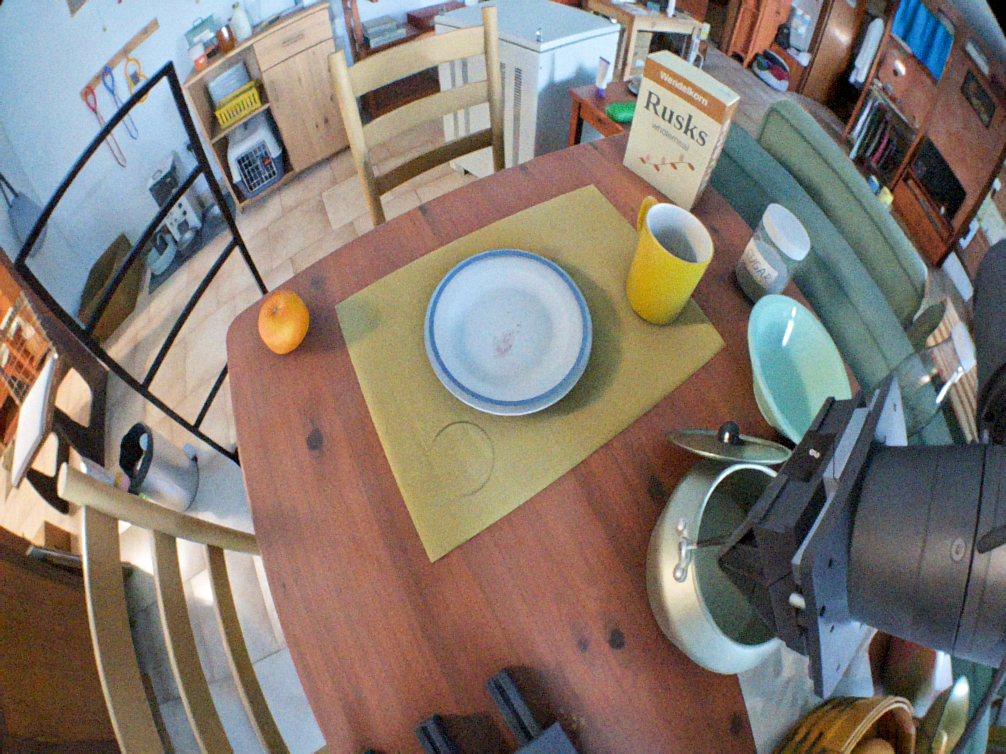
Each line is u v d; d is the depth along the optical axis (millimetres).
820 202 495
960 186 1042
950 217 1349
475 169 1552
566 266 428
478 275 404
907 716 111
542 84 1037
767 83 2711
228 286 1437
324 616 283
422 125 1877
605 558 305
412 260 437
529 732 235
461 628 284
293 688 838
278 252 1500
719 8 4855
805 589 81
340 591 293
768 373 363
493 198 481
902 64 1177
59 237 959
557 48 969
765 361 370
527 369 368
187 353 1298
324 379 375
